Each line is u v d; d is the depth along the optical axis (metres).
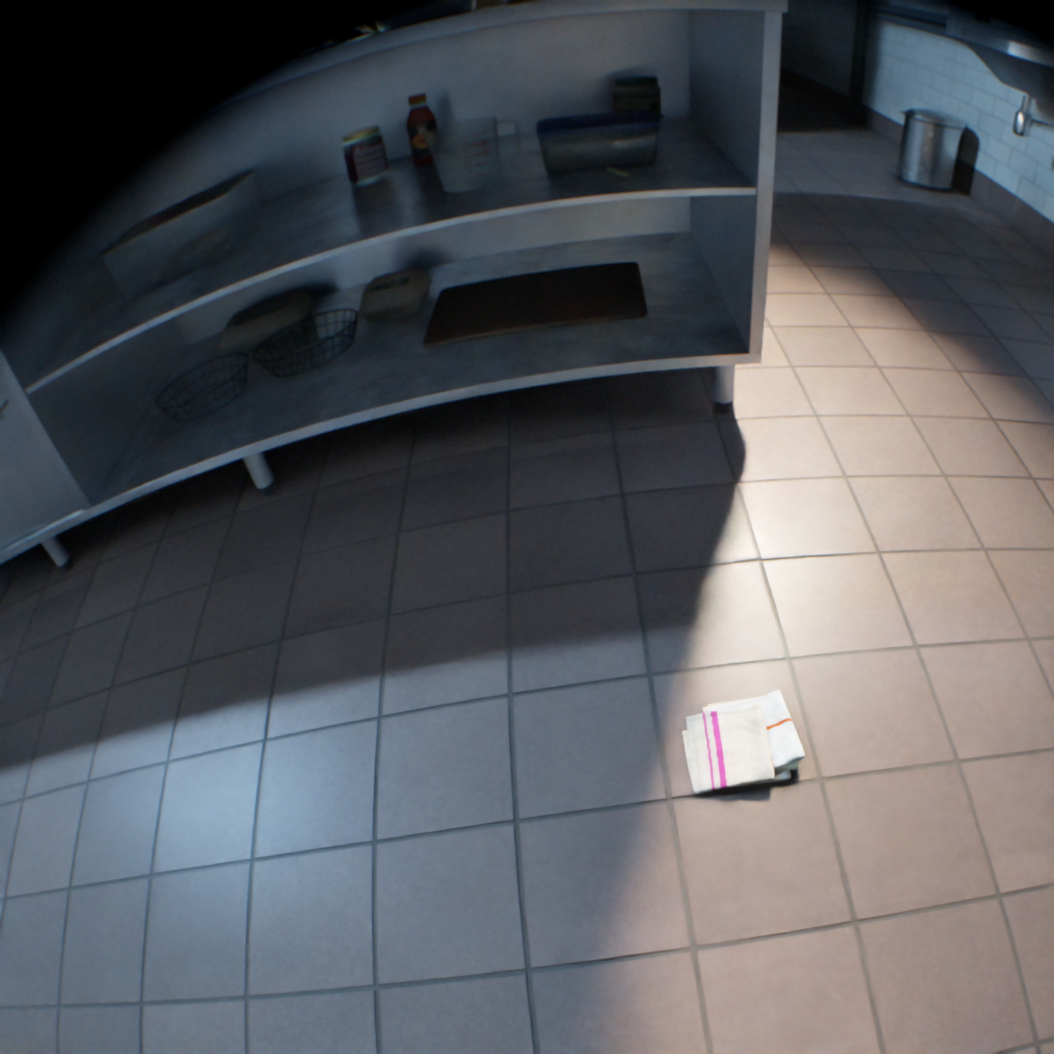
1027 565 1.209
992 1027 0.885
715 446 1.327
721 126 0.976
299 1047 0.870
